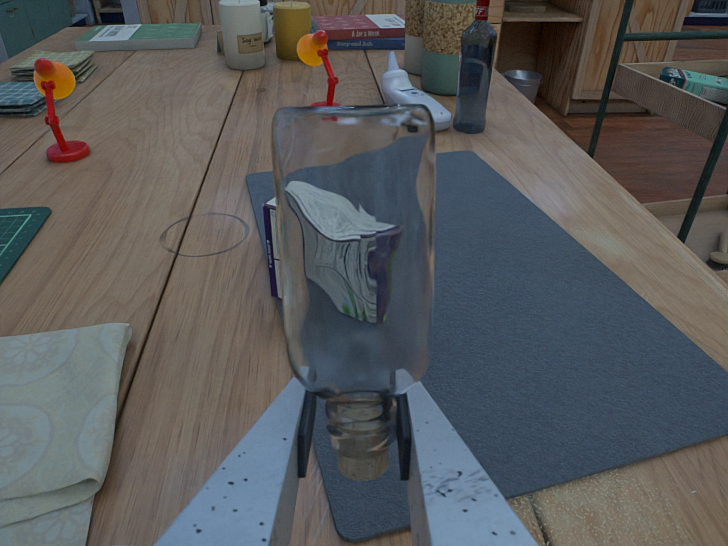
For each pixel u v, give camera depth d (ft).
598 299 1.242
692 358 1.084
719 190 7.584
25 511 0.791
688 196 7.411
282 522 0.360
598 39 9.287
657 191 7.523
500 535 0.315
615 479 0.866
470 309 1.206
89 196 1.655
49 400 0.950
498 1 8.792
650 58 9.558
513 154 1.967
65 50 3.221
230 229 1.501
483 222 1.530
